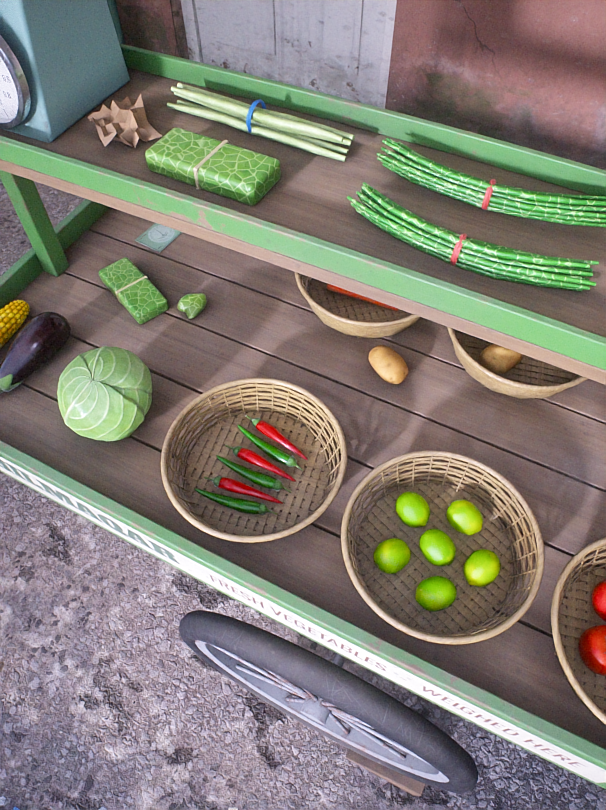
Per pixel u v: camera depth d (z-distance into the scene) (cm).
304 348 101.8
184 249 116.0
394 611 76.8
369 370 99.1
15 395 96.9
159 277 111.8
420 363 99.8
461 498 85.6
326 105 73.8
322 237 62.8
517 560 79.1
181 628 98.8
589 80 173.9
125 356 86.8
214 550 82.0
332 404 95.4
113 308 107.5
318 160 70.5
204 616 92.1
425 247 59.8
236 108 71.7
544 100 184.6
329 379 98.9
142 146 72.6
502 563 80.1
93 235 118.7
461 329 57.3
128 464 89.6
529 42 173.8
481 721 72.8
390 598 77.9
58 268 111.2
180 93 74.1
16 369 95.2
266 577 79.9
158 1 220.8
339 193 66.9
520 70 181.1
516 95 187.5
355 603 77.8
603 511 84.6
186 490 86.3
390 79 203.3
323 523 84.1
